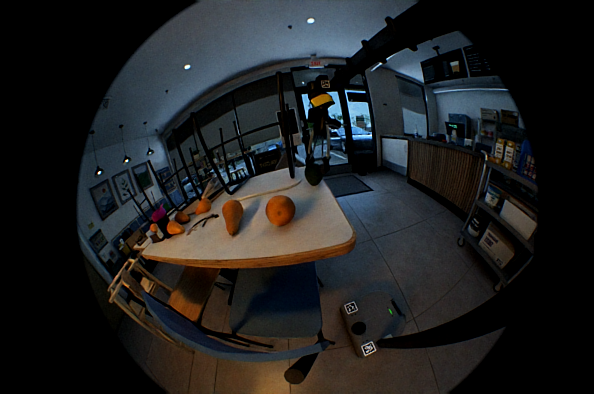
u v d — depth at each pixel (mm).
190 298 330
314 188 438
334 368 276
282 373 262
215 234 296
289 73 1597
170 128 1585
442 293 389
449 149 796
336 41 818
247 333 248
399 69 1209
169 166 2124
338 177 2719
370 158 2692
